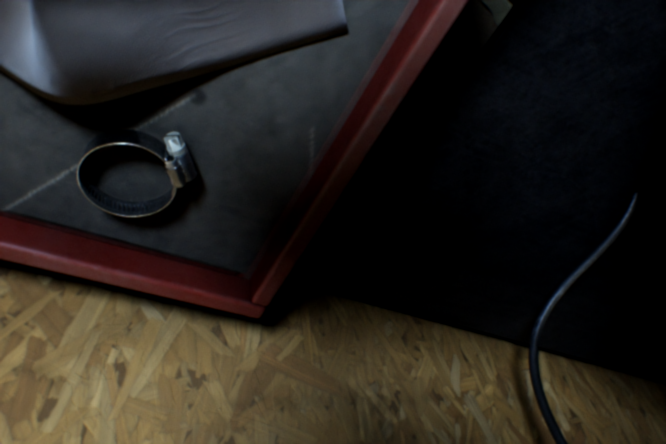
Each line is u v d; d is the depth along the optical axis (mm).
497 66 334
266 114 276
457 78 1053
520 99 351
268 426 340
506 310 490
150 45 231
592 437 496
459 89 342
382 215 397
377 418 388
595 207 423
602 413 532
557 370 548
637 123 377
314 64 263
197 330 366
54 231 298
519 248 441
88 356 315
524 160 384
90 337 324
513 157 381
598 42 333
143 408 308
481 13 977
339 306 455
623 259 468
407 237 415
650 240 458
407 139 797
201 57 248
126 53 226
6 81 247
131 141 262
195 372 342
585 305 503
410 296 459
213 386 341
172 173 270
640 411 570
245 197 307
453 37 998
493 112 355
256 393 353
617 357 568
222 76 260
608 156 392
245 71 260
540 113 360
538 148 379
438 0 232
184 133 276
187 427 313
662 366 593
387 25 256
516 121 362
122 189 292
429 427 406
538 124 366
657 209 435
